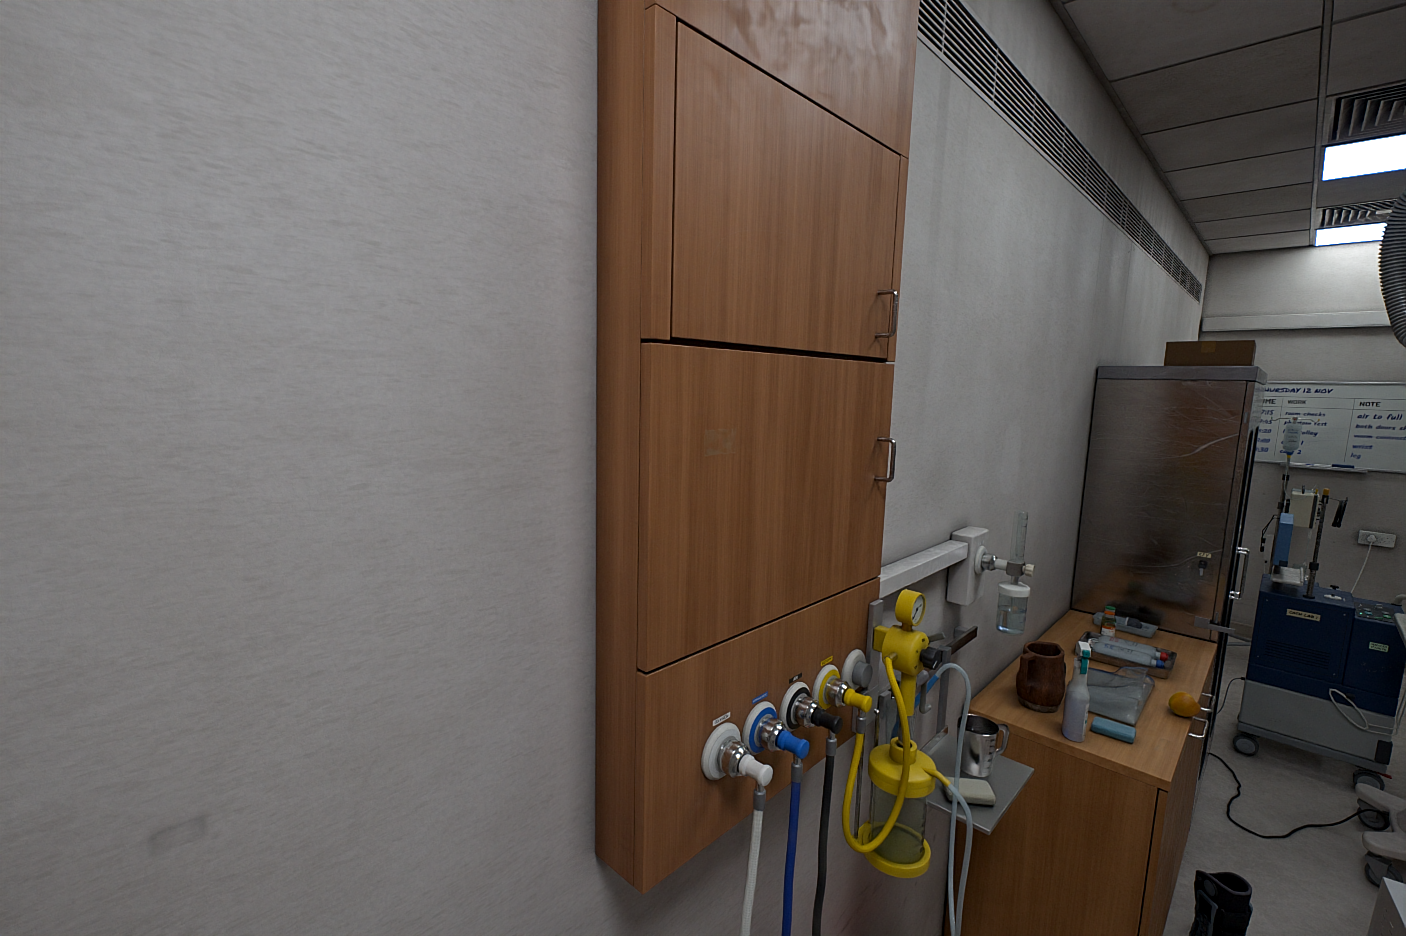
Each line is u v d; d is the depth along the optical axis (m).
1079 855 1.682
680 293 0.717
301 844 0.584
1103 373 2.582
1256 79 2.135
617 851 0.817
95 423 0.452
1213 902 1.978
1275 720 3.136
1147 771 1.566
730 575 0.842
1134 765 1.590
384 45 0.559
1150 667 2.094
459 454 0.652
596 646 0.811
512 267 0.671
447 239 0.618
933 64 1.295
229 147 0.489
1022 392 1.949
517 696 0.737
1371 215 3.648
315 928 0.602
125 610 0.475
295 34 0.511
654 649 0.753
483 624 0.694
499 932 0.757
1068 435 2.405
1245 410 2.291
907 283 1.321
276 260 0.519
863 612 1.132
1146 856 1.575
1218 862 2.495
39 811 0.454
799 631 0.983
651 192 0.673
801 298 0.887
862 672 1.094
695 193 0.716
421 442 0.622
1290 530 2.992
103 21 0.432
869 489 1.096
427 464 0.629
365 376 0.578
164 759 0.503
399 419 0.605
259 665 0.543
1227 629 2.351
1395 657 2.837
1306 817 2.778
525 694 0.745
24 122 0.411
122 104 0.443
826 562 1.019
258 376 0.519
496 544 0.695
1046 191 1.897
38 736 0.449
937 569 1.488
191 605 0.504
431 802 0.674
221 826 0.536
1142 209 2.900
